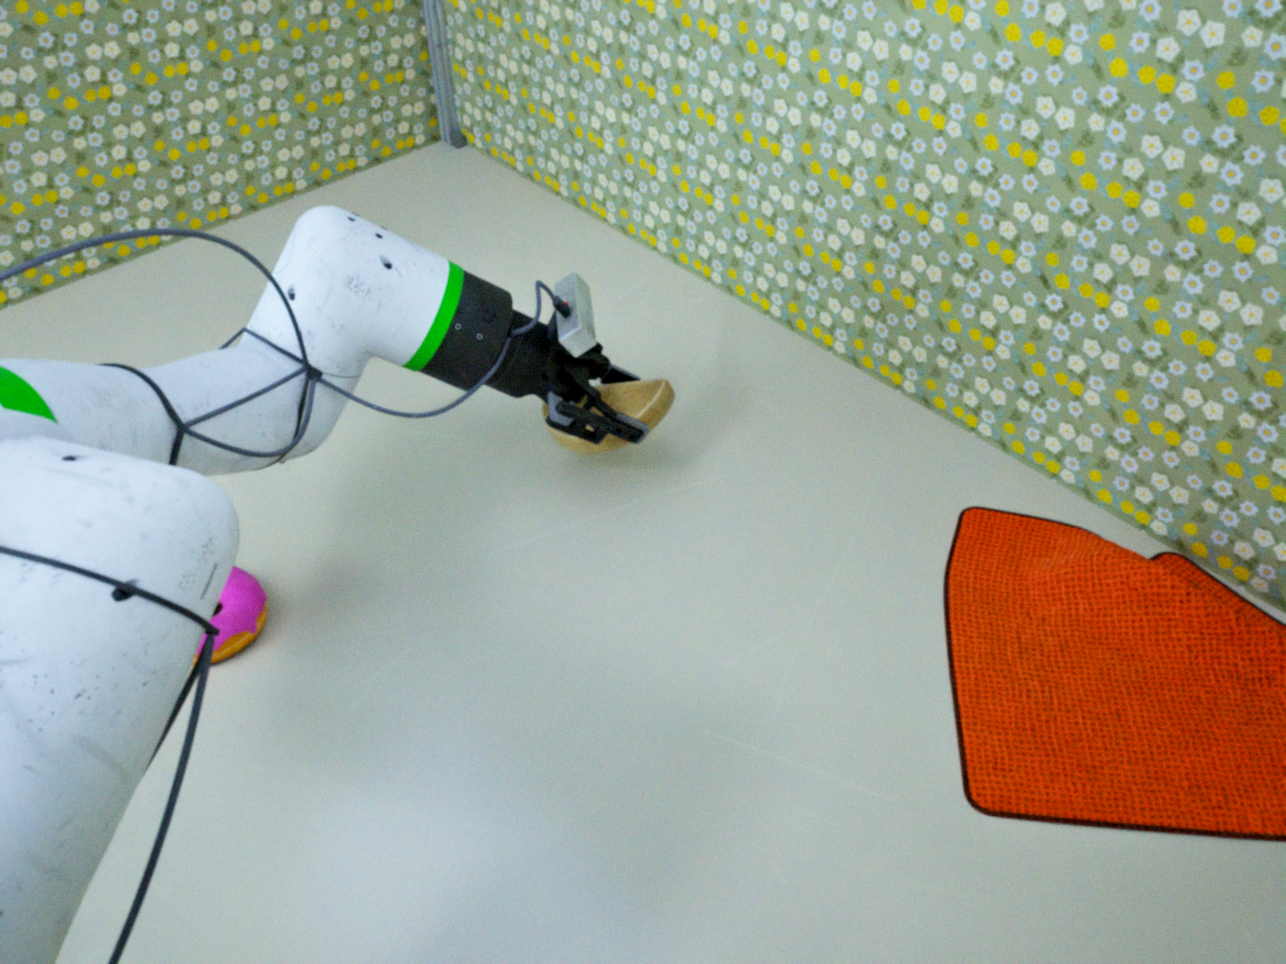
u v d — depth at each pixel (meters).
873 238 1.203
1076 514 1.136
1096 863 0.865
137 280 1.471
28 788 0.522
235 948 0.827
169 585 0.568
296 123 1.567
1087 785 0.911
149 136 1.443
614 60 1.383
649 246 1.503
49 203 1.402
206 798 0.917
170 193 1.498
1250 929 0.826
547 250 1.508
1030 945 0.819
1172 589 0.997
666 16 1.282
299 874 0.868
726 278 1.414
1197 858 0.866
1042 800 0.901
